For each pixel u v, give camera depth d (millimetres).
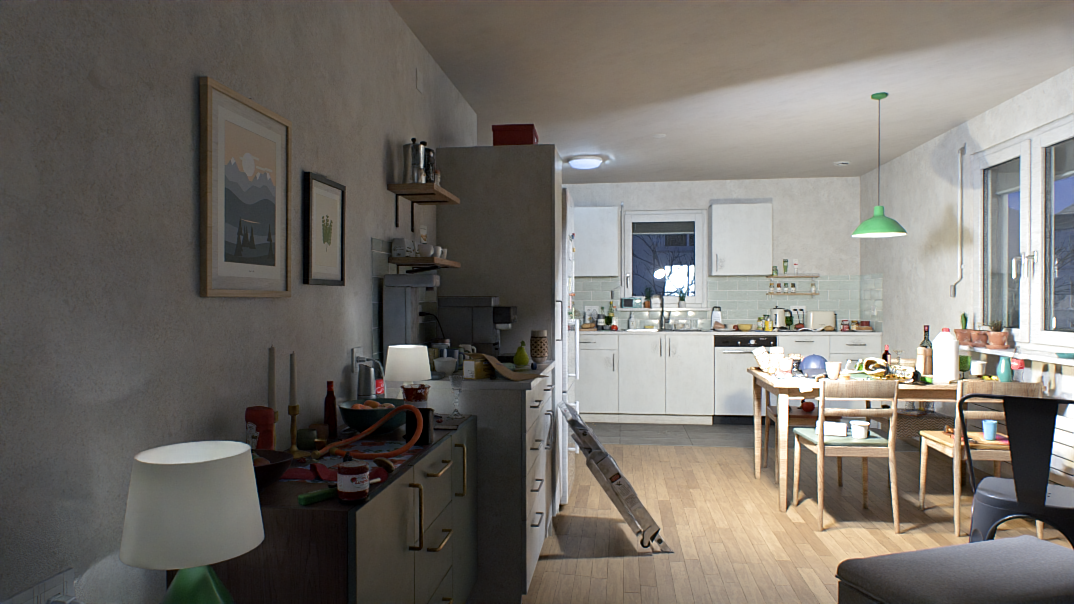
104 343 1277
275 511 1414
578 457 5260
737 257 6759
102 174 1273
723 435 6098
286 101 1973
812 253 6996
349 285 2429
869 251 6663
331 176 2279
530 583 2923
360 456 1828
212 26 1616
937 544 3374
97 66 1261
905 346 5822
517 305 3516
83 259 1228
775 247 7045
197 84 1559
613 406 6693
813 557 3209
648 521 3226
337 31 2329
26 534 1109
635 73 3755
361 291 2541
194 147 1548
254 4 1802
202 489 1175
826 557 3208
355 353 2459
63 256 1184
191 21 1537
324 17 2227
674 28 3134
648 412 6647
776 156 5945
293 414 1872
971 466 2723
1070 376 3684
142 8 1380
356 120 2496
